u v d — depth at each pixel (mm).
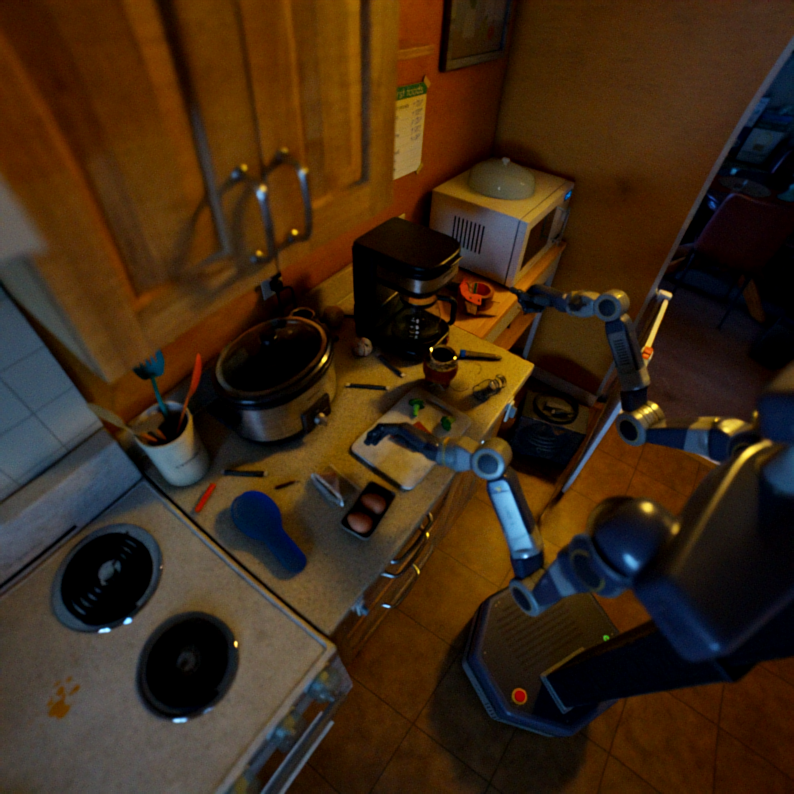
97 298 444
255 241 599
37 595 778
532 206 1436
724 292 3204
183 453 884
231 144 486
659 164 1455
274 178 568
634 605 1662
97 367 491
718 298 3141
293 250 672
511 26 1428
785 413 432
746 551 472
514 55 1501
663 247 1630
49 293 411
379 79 624
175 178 452
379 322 1248
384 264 1052
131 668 708
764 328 2923
